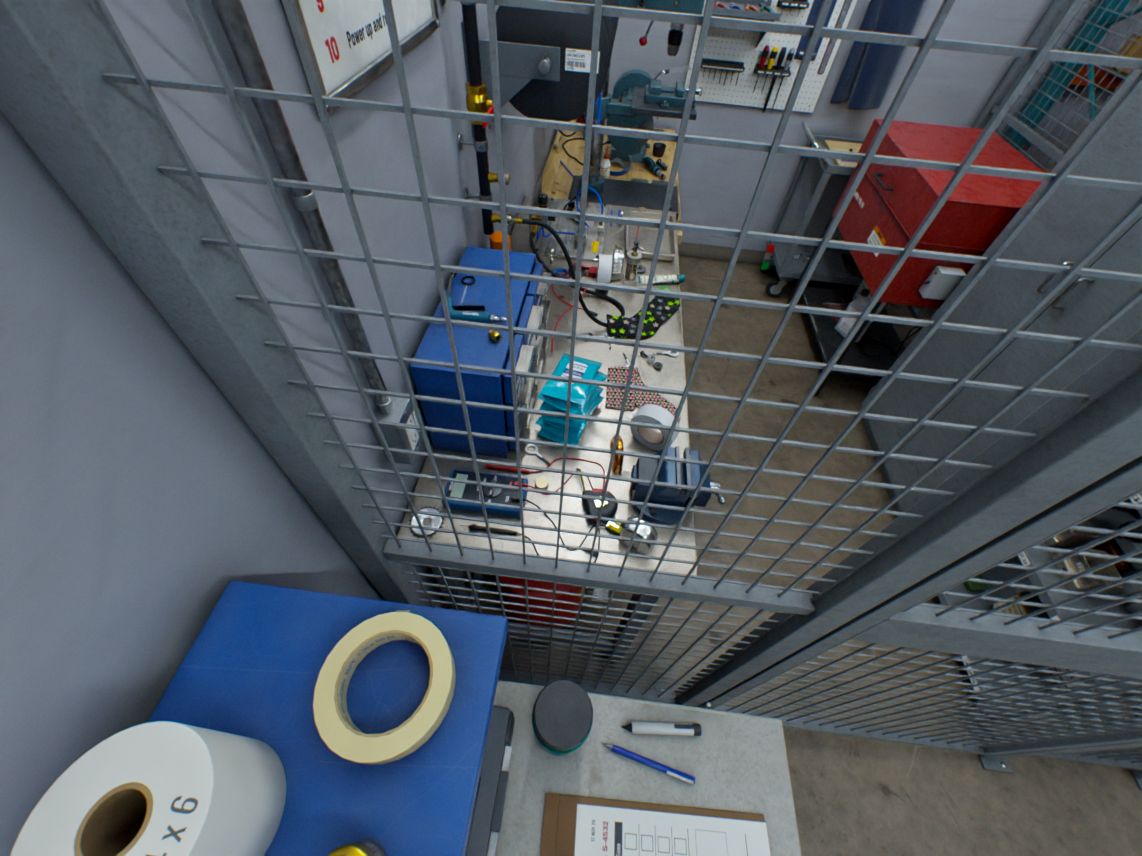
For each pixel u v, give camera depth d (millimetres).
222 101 414
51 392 310
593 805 675
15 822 319
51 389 309
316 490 570
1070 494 412
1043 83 2344
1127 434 349
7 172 273
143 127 287
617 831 658
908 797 1438
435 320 372
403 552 736
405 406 796
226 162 426
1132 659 701
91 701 362
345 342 667
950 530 482
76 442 329
